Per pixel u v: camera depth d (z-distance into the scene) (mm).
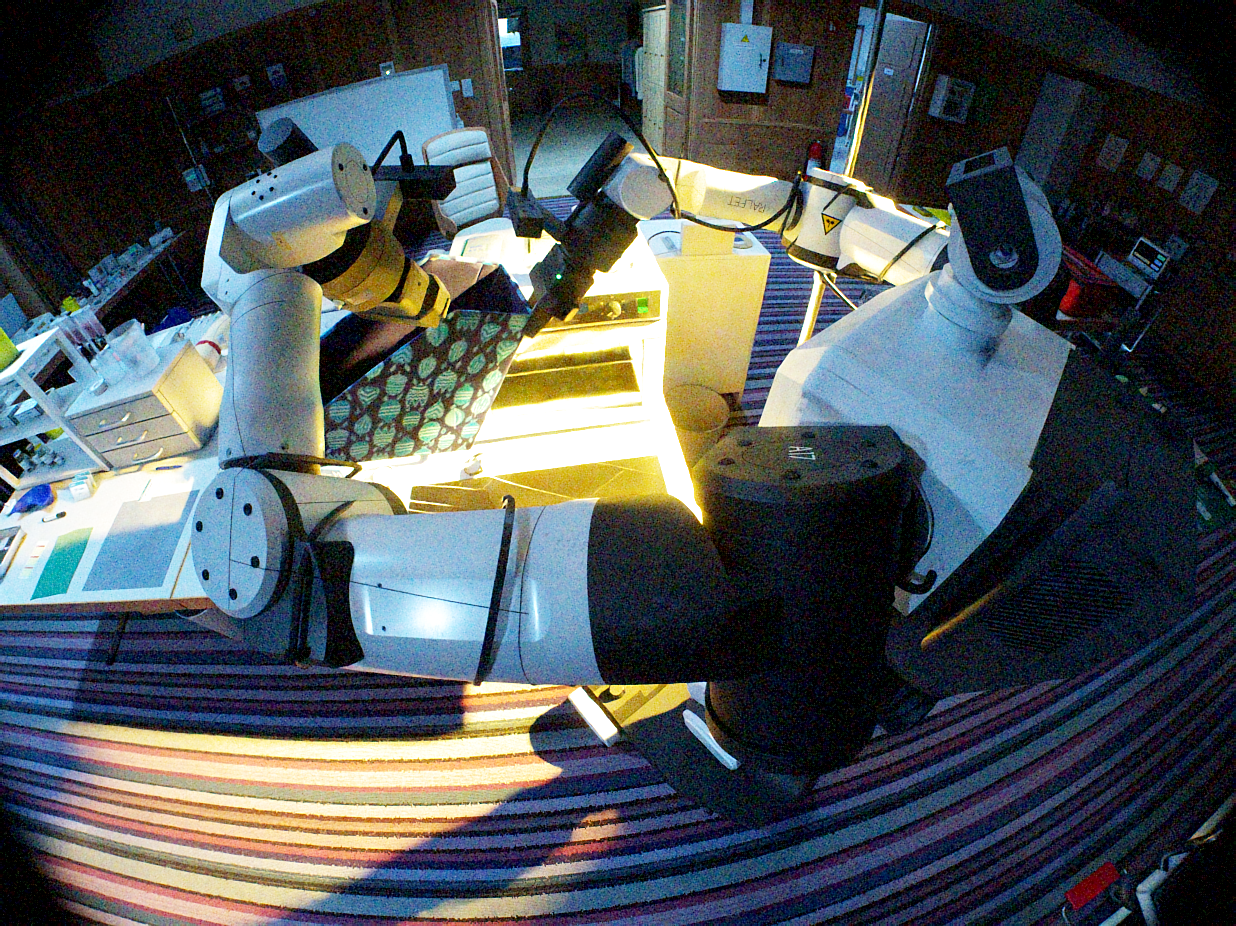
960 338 256
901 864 1009
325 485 240
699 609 171
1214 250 2386
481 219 2850
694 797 1075
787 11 2969
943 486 216
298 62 2679
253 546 183
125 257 2532
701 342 1942
